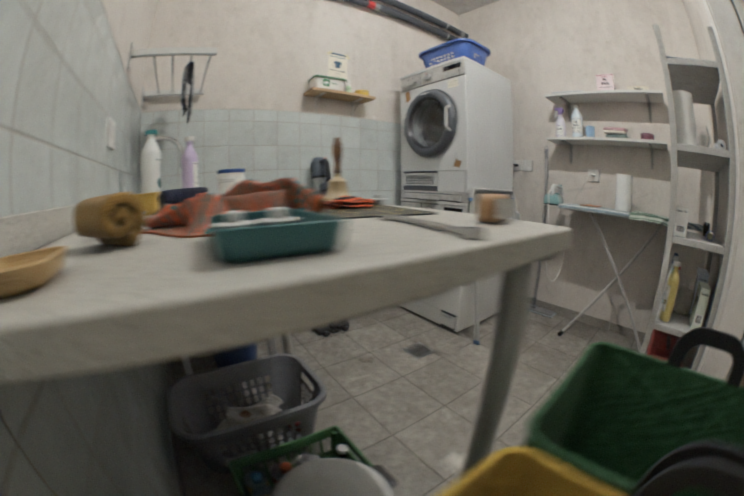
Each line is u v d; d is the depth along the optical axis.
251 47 1.493
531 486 0.162
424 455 0.969
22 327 0.071
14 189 0.183
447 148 1.772
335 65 1.822
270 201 0.335
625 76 1.333
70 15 0.214
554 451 0.162
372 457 0.970
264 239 0.175
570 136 1.828
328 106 1.868
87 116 0.434
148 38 1.072
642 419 0.239
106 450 0.312
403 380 1.458
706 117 0.909
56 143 0.297
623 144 1.445
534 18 1.756
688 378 0.194
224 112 1.514
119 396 0.486
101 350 0.096
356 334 1.955
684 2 0.641
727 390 0.143
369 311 0.176
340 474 0.524
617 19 1.202
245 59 1.495
